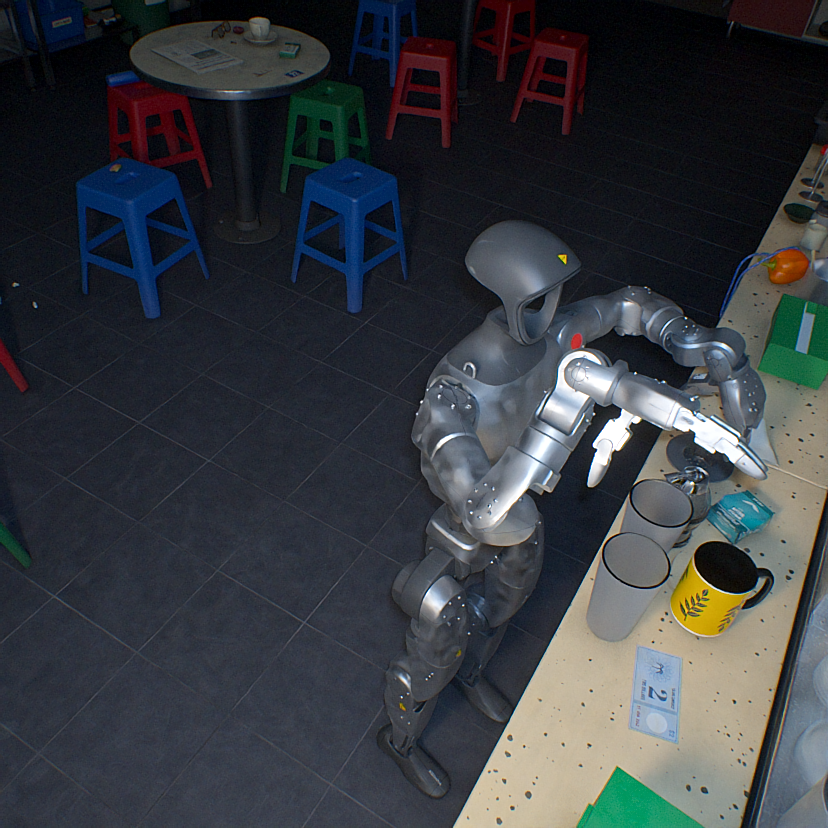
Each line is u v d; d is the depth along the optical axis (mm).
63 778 1693
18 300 2929
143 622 1982
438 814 1693
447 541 1300
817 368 1484
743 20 5830
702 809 916
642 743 970
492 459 1089
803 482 1324
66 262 3135
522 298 934
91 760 1724
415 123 4382
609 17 6149
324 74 2879
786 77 5397
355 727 1821
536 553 1454
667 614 1111
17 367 2528
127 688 1851
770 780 927
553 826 891
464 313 3070
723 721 998
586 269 3373
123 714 1805
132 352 2755
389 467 2437
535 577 1500
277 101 4475
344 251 3343
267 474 2378
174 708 1824
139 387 2624
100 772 1707
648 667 1047
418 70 4996
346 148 3485
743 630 1100
